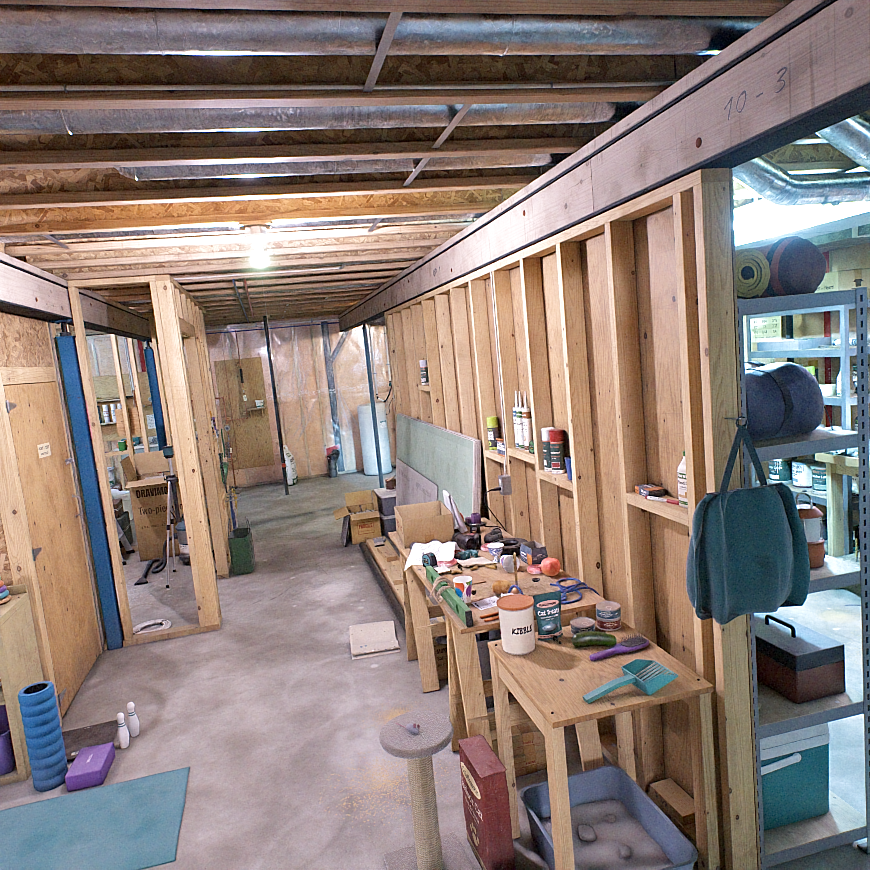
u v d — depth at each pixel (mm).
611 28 1595
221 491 6532
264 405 10251
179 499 6712
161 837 2661
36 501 3670
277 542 6905
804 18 1430
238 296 5990
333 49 1496
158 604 5384
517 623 2297
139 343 9767
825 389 4661
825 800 2305
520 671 2201
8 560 3418
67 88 1572
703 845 2099
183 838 2649
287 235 3593
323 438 10520
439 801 2713
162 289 4427
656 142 1981
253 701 3670
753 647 2066
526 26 1546
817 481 4822
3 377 3434
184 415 4538
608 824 2422
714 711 2135
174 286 4770
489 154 2368
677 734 2478
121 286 4795
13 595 3393
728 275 1883
